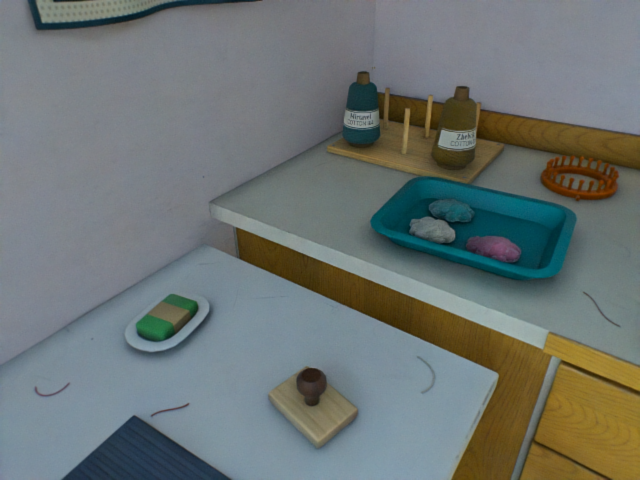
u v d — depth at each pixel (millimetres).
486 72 1146
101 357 704
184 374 674
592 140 1064
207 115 875
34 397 646
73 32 642
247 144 987
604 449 702
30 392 653
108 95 708
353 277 876
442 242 787
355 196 953
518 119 1134
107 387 657
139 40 722
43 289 717
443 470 551
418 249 779
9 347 702
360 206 917
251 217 886
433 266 749
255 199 947
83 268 761
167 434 594
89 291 783
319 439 563
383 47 1268
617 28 966
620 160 1051
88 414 621
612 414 668
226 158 948
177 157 847
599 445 704
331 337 732
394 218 844
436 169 1018
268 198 950
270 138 1041
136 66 731
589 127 1065
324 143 1196
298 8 990
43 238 693
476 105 960
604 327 631
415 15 1182
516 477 865
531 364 734
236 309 789
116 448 573
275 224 864
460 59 1167
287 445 579
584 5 980
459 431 593
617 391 648
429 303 725
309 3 1014
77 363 695
